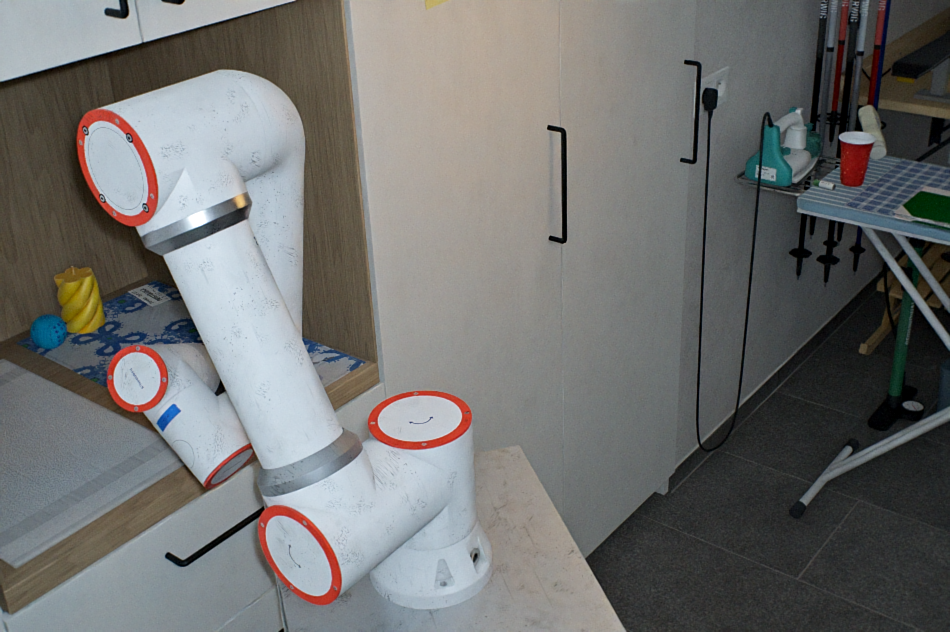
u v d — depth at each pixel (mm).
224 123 1114
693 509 2932
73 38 1283
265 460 1156
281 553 1181
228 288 1111
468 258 1990
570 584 1331
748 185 2656
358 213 1745
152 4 1353
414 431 1249
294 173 1240
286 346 1138
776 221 3113
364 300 1818
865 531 2824
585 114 2169
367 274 1789
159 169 1058
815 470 3057
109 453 1658
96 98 2013
